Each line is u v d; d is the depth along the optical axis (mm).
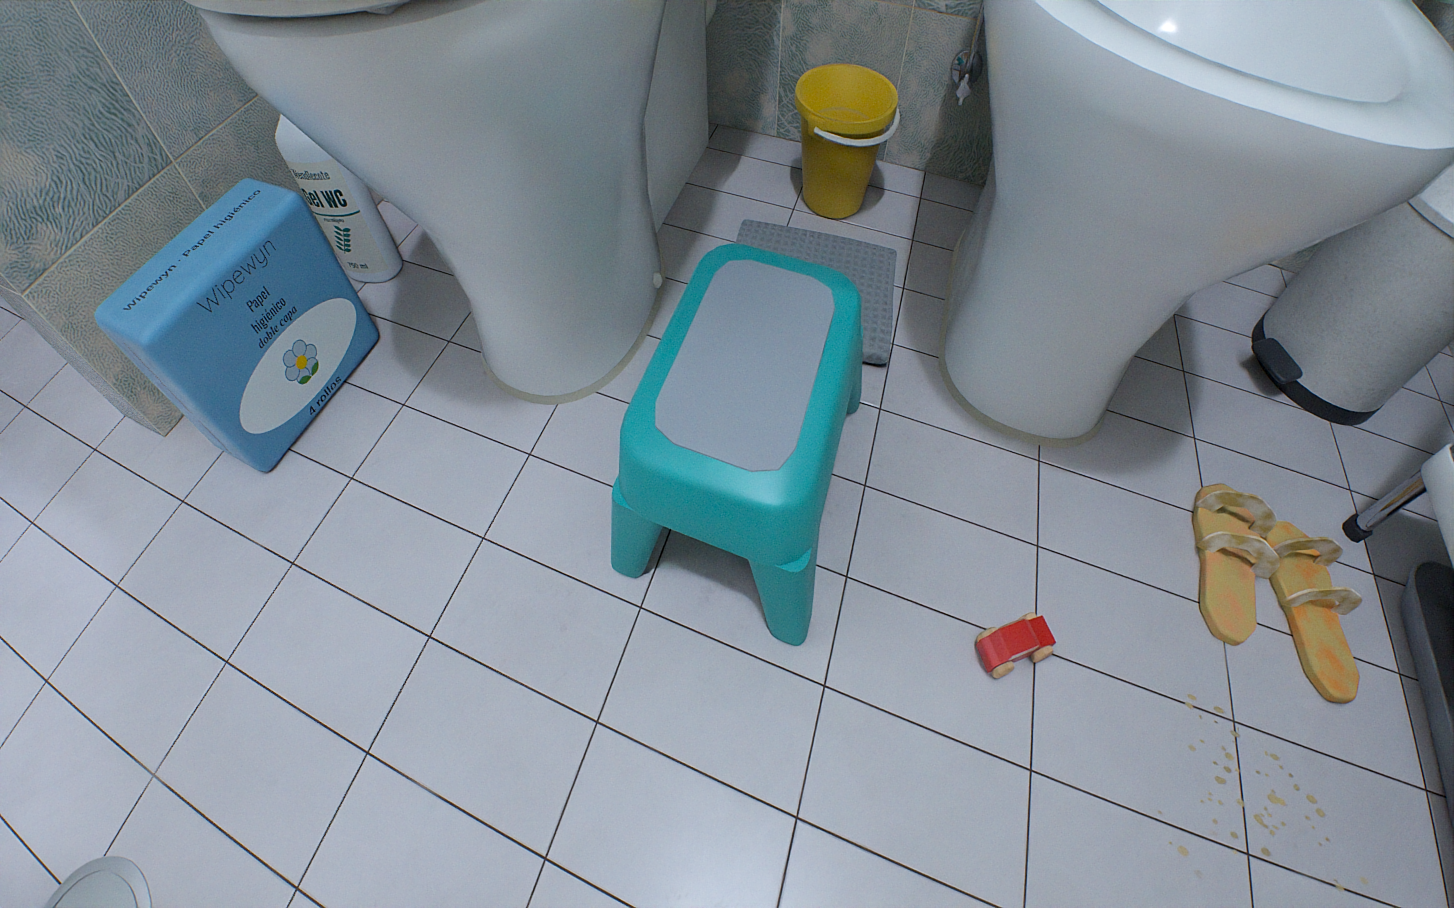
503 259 531
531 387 673
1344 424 662
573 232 548
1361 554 573
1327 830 443
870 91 816
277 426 628
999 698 509
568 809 466
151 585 566
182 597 560
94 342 573
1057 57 341
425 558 583
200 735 491
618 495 500
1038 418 630
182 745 486
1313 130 277
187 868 437
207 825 454
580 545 590
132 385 619
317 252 624
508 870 444
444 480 632
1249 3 483
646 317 742
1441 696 463
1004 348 606
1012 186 476
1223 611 532
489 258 529
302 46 314
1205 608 538
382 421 675
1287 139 284
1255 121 286
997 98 440
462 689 516
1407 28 348
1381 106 283
